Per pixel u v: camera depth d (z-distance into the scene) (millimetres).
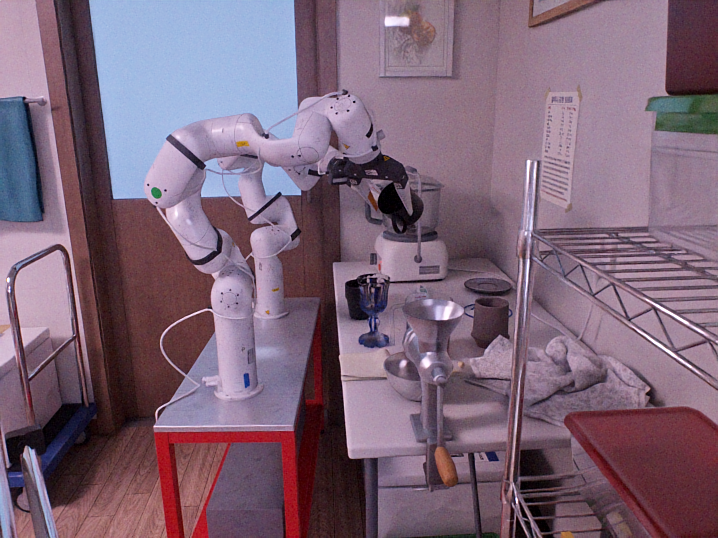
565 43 1439
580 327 1400
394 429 995
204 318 2282
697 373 356
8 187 1923
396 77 1983
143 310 2255
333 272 1985
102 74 2029
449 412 1049
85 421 2092
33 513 498
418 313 972
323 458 2097
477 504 1259
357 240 2128
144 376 2329
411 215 1351
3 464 355
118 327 2266
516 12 1788
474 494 1266
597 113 1284
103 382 2191
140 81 2045
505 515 745
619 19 1177
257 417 1300
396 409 1061
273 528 1488
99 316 2133
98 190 2120
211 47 2032
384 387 1146
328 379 2257
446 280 1857
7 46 1867
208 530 1489
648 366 1107
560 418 1016
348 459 2090
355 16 1921
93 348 2152
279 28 2032
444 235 2147
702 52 494
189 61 2039
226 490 1547
